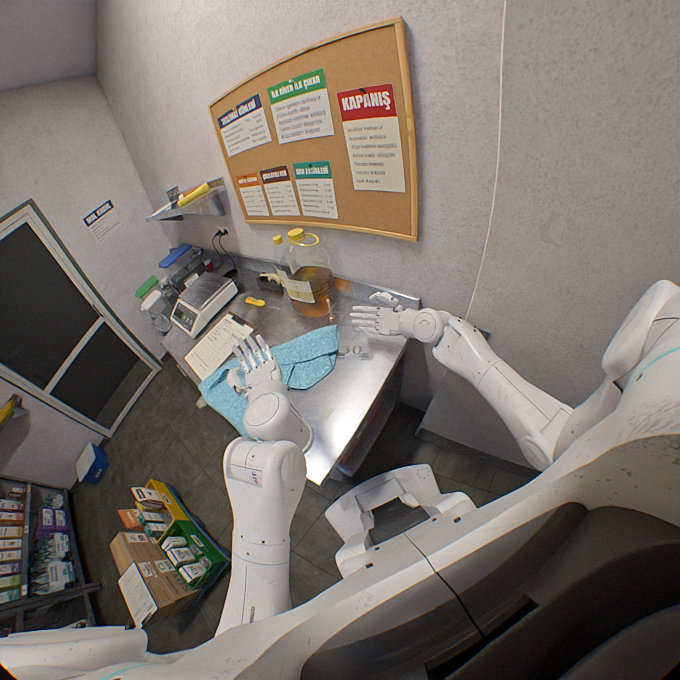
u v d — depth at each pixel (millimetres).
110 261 1283
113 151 873
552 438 210
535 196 239
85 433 1207
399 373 1069
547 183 209
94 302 1217
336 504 849
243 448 268
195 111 547
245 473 241
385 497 897
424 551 84
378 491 924
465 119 297
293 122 479
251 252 1140
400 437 1364
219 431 1539
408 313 548
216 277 1072
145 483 1193
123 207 1206
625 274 181
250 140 584
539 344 419
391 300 593
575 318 311
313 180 622
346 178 568
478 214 456
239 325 941
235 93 435
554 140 154
